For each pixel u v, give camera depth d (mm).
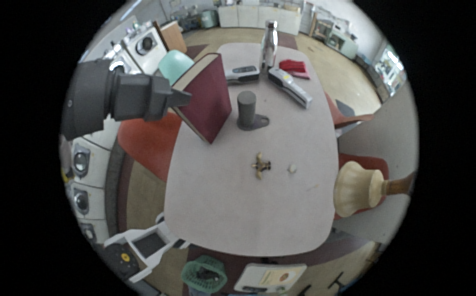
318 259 594
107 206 663
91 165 515
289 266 371
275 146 345
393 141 179
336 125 460
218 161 341
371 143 409
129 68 851
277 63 486
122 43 459
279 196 296
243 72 386
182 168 339
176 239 294
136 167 1108
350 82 1458
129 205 924
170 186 320
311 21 1617
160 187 1020
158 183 1036
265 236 257
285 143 346
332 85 1385
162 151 630
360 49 1262
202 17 2087
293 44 1891
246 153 344
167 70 564
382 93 1199
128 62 784
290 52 536
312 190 291
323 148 331
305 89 419
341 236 538
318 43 2120
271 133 360
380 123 312
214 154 348
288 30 2073
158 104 95
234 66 485
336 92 1330
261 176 311
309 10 1229
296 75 435
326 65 1607
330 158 318
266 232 262
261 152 332
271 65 398
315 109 383
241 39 1977
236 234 265
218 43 1956
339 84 1405
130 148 405
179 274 590
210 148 355
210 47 1902
